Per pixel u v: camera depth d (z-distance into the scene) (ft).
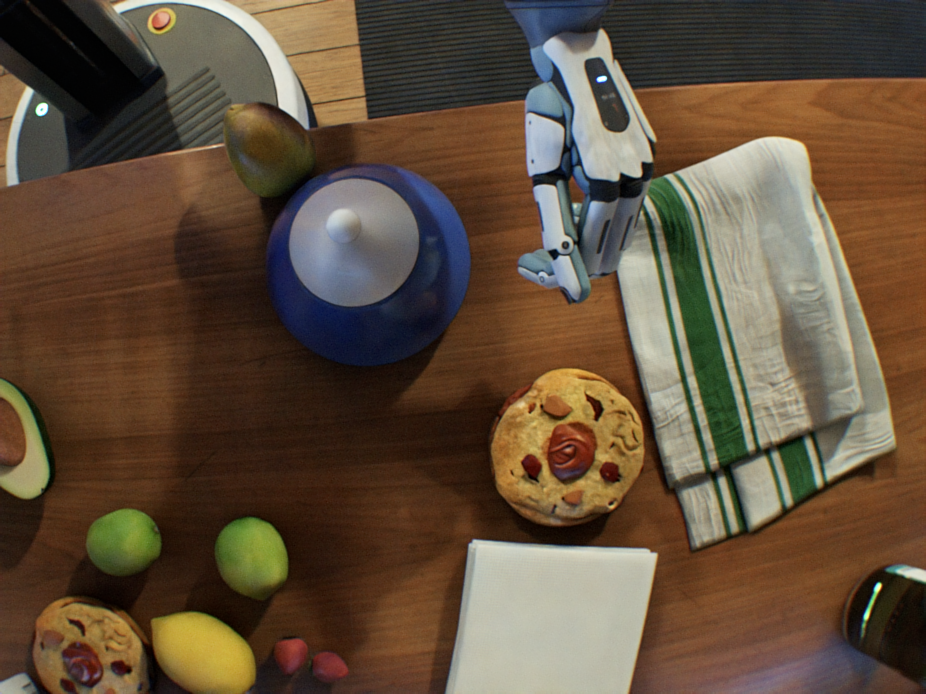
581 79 1.185
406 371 1.705
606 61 1.241
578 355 1.643
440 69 4.564
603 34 1.258
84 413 1.821
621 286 1.636
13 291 1.913
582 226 1.235
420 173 1.775
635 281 1.626
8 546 1.799
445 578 1.609
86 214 1.910
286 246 1.531
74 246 1.901
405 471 1.667
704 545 1.507
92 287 1.872
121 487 1.773
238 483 1.727
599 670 1.440
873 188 1.559
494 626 1.502
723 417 1.533
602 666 1.441
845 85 1.613
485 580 1.525
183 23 3.977
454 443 1.659
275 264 1.593
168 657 1.505
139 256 1.863
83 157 3.936
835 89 1.618
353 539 1.660
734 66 4.236
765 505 1.487
